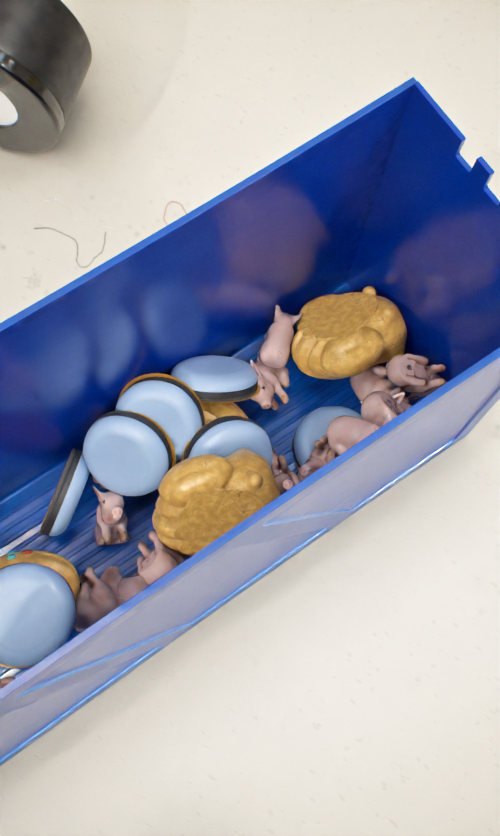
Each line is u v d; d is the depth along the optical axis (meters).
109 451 0.427
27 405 0.388
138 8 0.557
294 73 0.547
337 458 0.316
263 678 0.461
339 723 0.456
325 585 0.472
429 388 0.461
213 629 0.467
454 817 0.446
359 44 0.551
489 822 0.445
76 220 0.523
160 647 0.442
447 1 0.558
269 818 0.446
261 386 0.459
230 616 0.469
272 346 0.462
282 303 0.474
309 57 0.549
